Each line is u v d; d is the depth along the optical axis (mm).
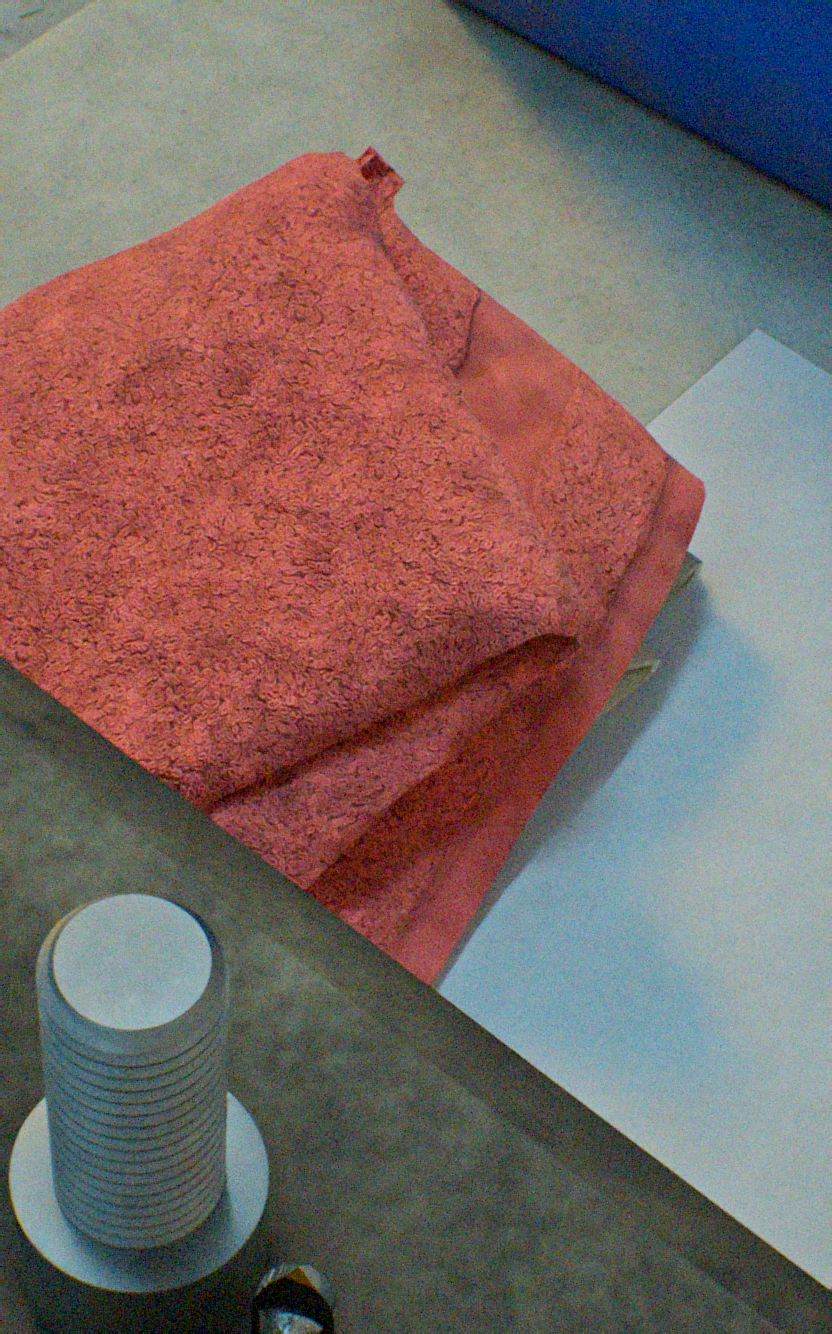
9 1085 361
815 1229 581
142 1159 310
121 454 617
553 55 800
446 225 755
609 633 636
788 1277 360
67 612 607
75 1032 293
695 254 754
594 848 635
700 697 663
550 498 637
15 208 749
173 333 621
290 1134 359
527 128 780
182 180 759
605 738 654
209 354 620
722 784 648
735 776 649
